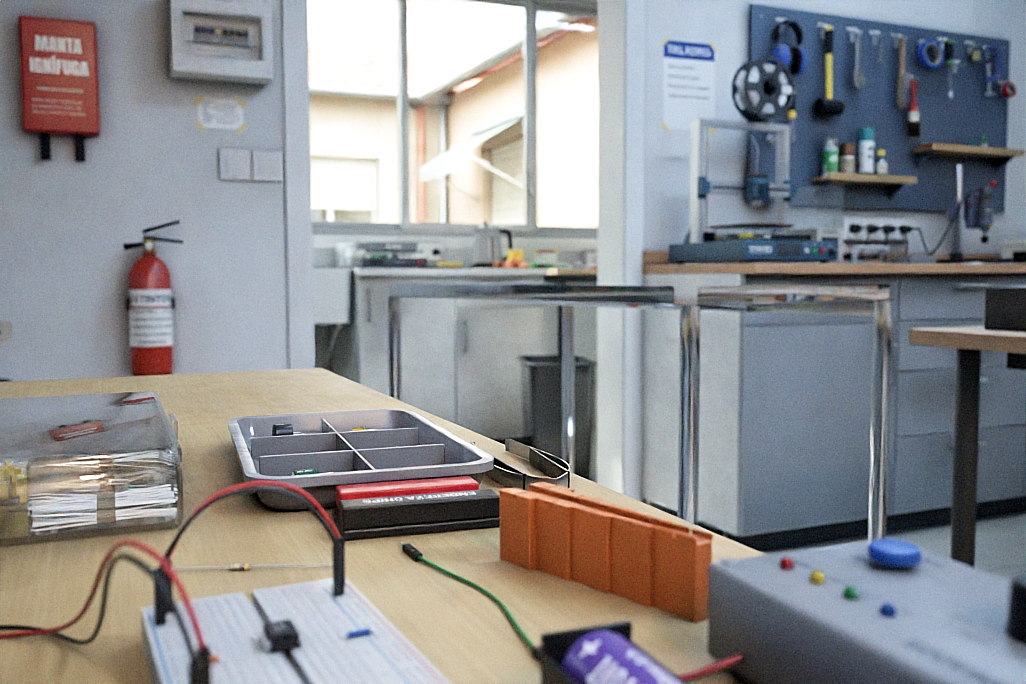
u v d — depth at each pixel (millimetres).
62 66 2374
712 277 2784
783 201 3046
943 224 3712
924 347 2948
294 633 215
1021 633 175
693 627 252
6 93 2362
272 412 653
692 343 1119
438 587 285
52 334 2438
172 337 2487
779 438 2734
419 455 447
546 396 3662
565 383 1964
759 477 2712
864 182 3421
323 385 815
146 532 347
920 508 2984
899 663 168
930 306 2948
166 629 228
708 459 2831
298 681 205
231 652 215
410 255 4646
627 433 3162
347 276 4061
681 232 3211
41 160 2403
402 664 207
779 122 3316
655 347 3086
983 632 180
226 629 228
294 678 200
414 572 299
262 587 285
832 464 2823
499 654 234
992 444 3101
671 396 3007
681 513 1138
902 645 174
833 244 2847
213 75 2492
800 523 2786
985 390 3072
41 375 2433
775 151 3316
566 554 290
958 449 1626
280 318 2674
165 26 2503
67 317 2450
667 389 3027
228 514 373
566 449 1972
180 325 2565
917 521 3076
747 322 2661
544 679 198
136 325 2425
